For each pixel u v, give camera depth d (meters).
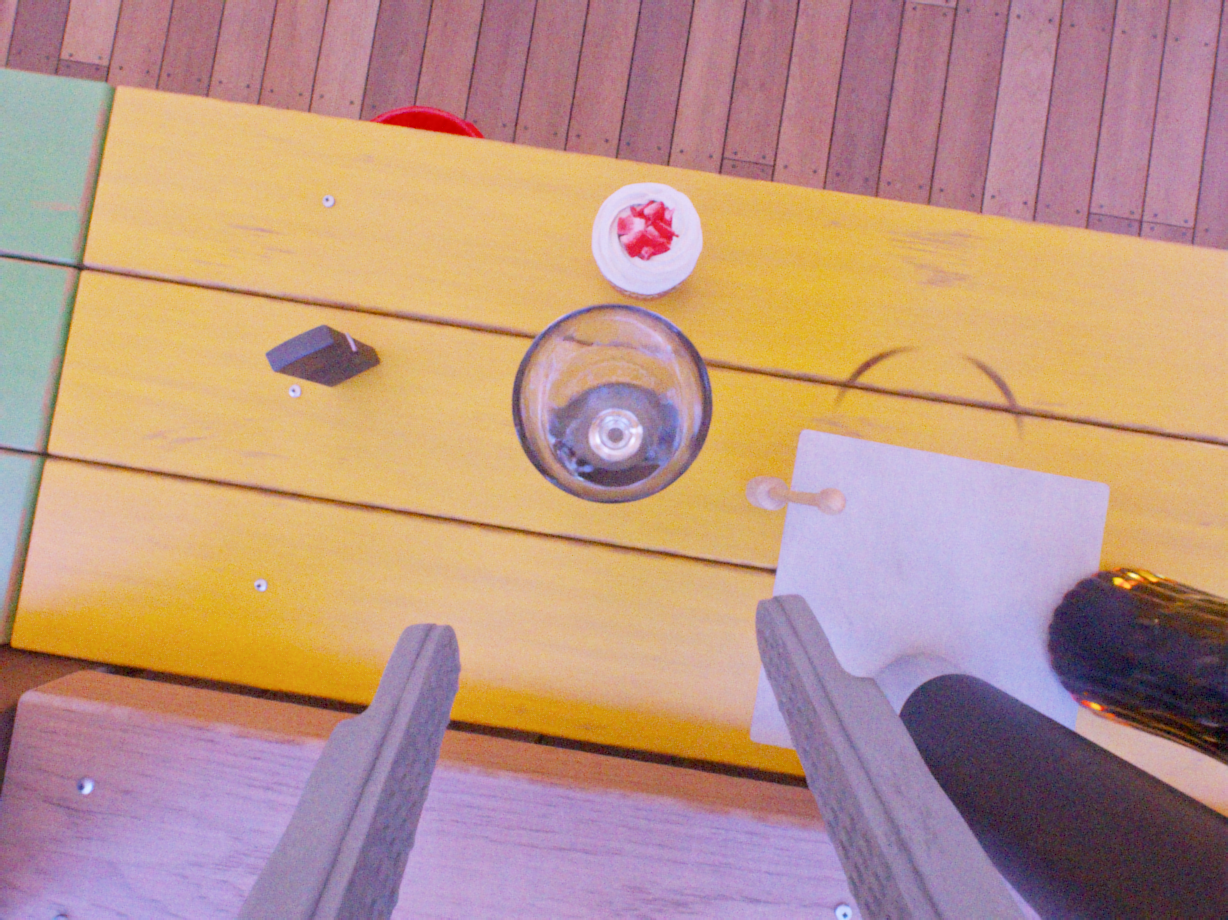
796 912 0.262
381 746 0.089
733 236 0.323
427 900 0.263
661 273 0.281
